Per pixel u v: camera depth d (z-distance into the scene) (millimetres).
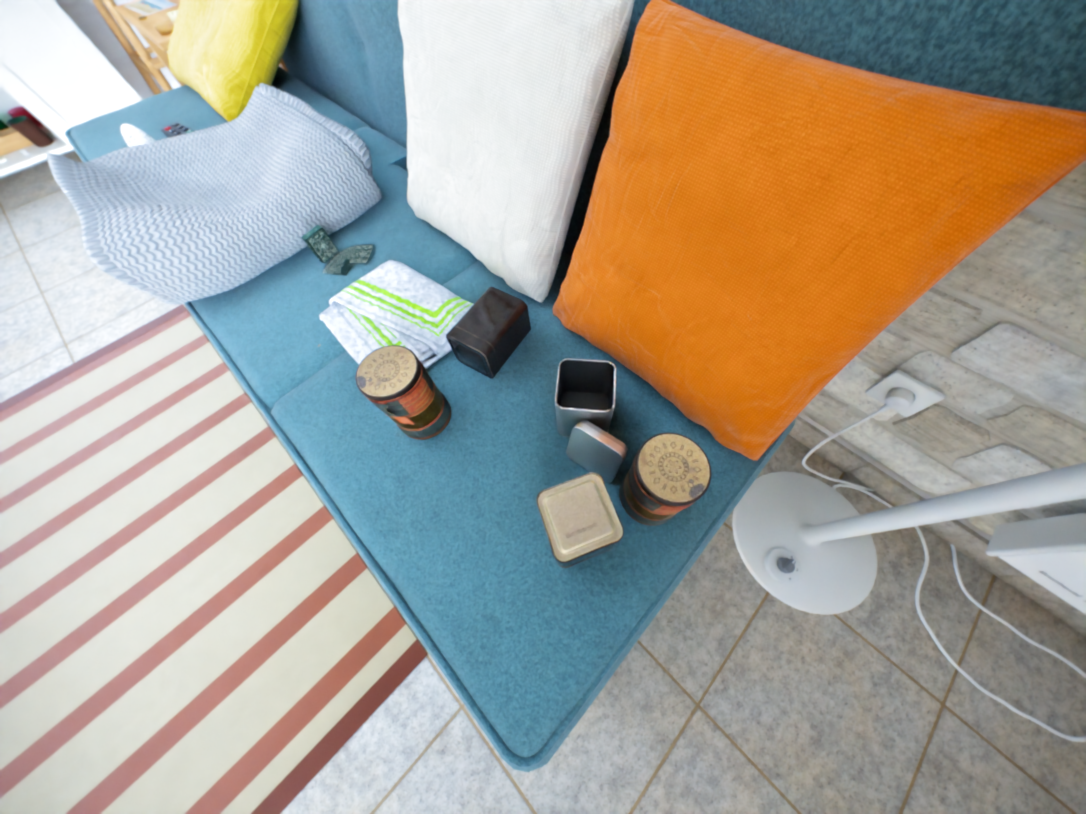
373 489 508
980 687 712
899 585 802
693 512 476
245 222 635
